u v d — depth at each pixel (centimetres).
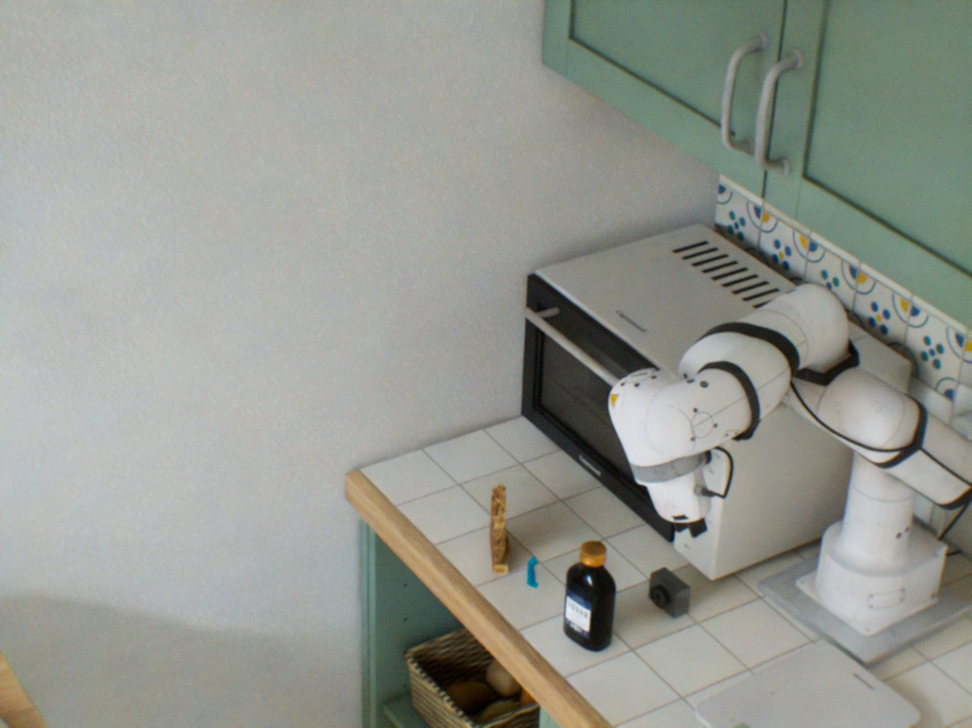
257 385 244.7
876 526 227.0
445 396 263.8
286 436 251.5
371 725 282.7
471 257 254.2
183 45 215.2
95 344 228.0
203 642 261.0
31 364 224.4
